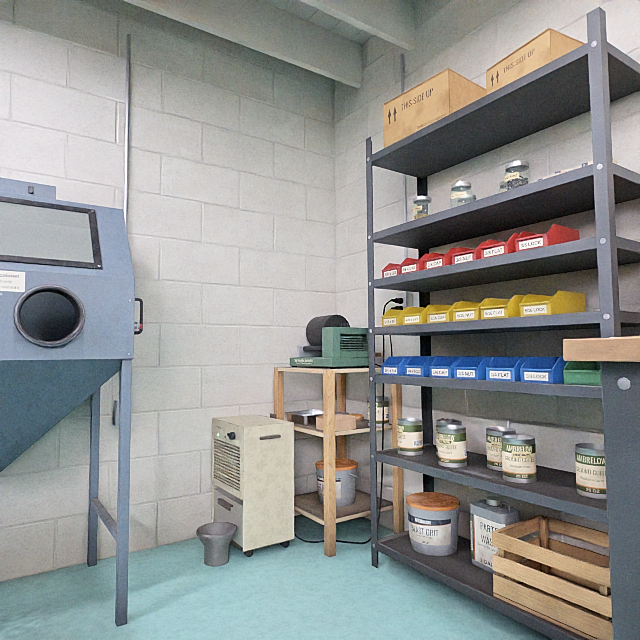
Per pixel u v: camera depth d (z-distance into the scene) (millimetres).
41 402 1571
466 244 2098
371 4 2248
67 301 2070
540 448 1791
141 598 1765
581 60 1381
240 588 1834
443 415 2175
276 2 2407
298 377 2701
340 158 2881
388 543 1995
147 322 2268
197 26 2225
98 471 2069
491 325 1580
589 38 1343
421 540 1891
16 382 1499
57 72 2114
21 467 1958
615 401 976
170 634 1538
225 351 2471
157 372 2277
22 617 1644
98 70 2209
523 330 1746
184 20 2184
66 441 2052
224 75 2557
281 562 2058
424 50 2340
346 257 2803
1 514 1912
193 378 2371
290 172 2750
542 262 1520
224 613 1659
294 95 2796
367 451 2598
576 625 1352
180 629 1565
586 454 1404
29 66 2056
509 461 1574
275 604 1716
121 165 2241
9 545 1920
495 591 1557
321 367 2461
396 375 1979
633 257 1449
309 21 2547
